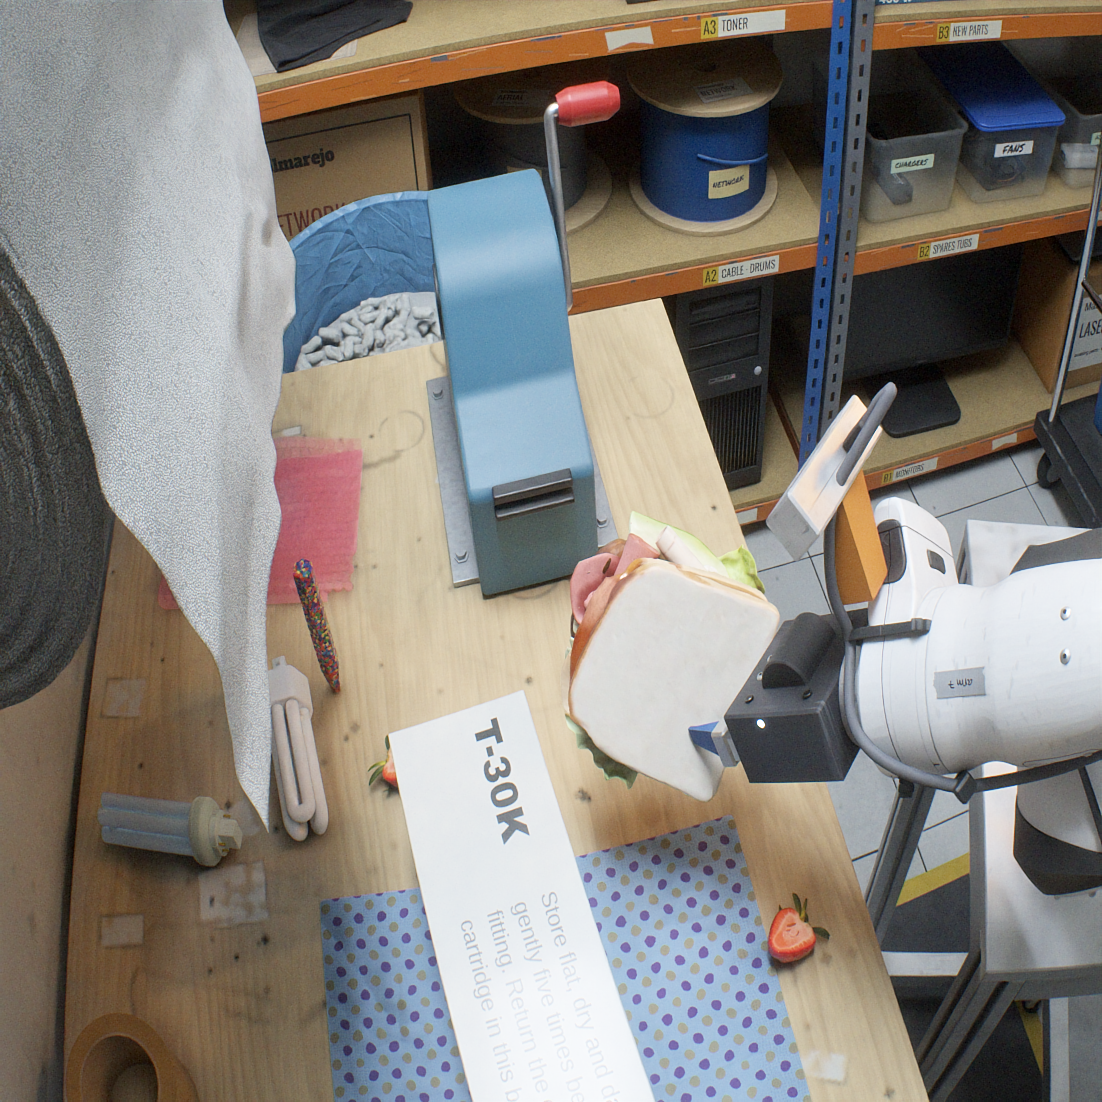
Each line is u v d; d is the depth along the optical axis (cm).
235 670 37.6
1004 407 224.2
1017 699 45.3
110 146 35.7
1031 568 49.7
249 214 50.9
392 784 76.1
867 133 206.3
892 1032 60.8
